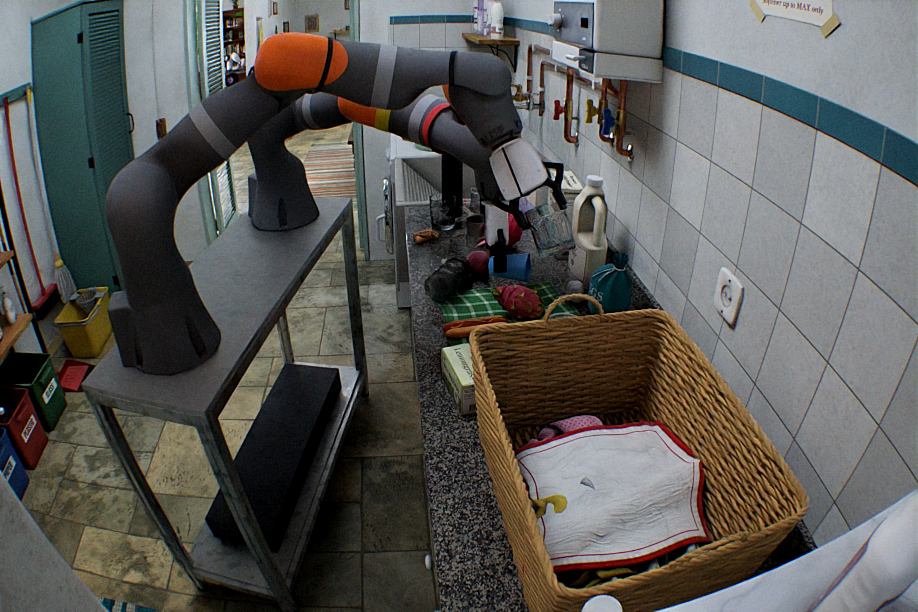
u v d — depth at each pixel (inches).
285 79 37.55
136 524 65.55
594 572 26.78
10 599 3.88
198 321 44.66
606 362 37.73
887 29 16.43
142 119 116.92
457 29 117.03
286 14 308.08
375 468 81.01
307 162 222.96
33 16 78.68
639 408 39.40
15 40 73.95
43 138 93.02
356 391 88.84
